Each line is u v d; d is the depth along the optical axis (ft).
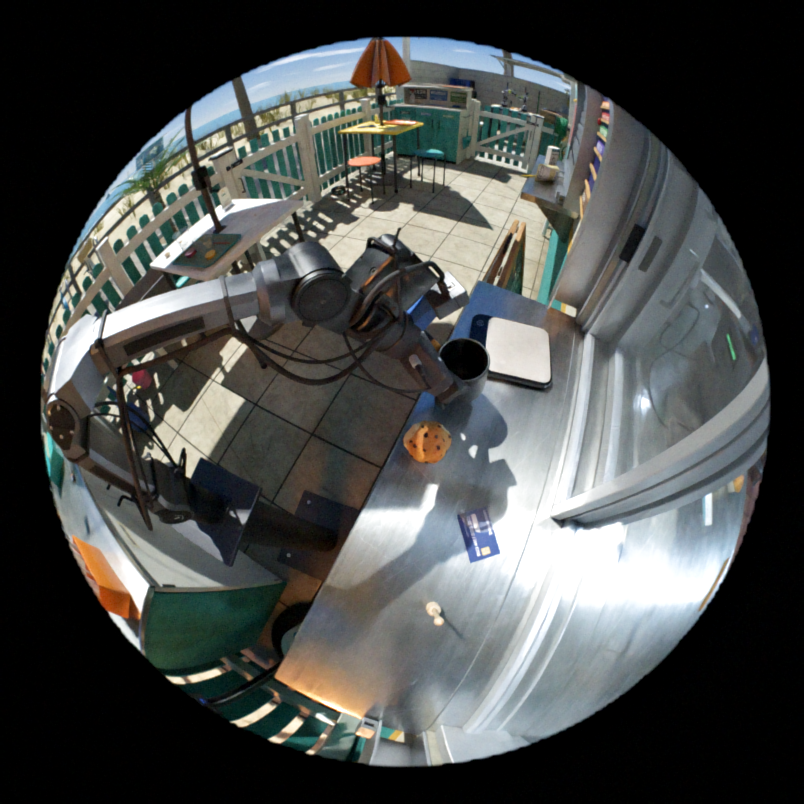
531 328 2.121
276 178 6.930
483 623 1.286
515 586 1.376
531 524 1.536
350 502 4.509
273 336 6.092
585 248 1.830
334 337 6.029
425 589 1.388
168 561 1.870
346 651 1.213
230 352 5.917
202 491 1.398
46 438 1.299
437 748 0.690
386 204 8.855
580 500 1.260
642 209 1.212
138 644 0.862
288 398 5.369
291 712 2.077
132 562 1.300
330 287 0.755
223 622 2.313
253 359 5.811
